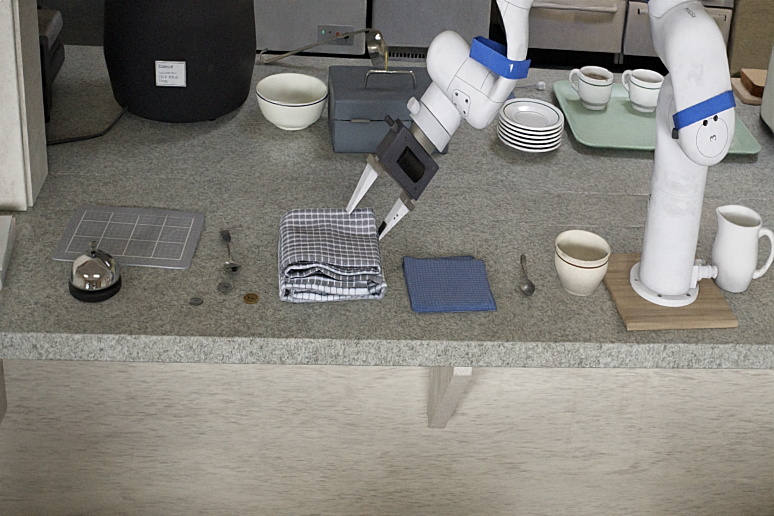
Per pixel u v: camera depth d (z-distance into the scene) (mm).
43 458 2093
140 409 2083
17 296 1679
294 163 2159
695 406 2258
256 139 2231
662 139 1785
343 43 5352
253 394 2105
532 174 2230
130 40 2143
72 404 2060
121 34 2153
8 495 2111
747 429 2298
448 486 2243
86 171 2042
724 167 2360
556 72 2727
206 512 2186
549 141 2281
